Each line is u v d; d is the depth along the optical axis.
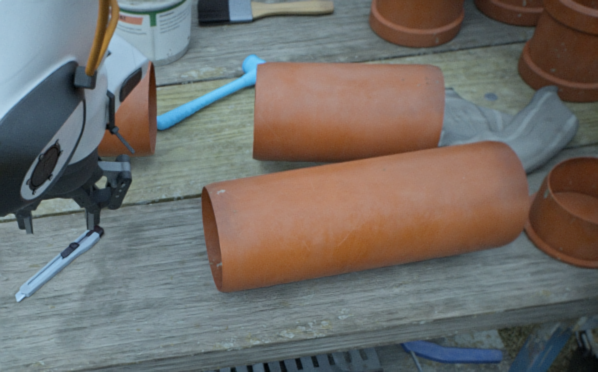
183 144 0.915
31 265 0.801
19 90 0.396
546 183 0.766
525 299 0.743
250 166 0.884
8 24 0.386
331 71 0.775
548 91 0.893
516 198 0.674
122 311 0.756
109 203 0.671
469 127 0.879
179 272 0.785
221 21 1.075
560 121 0.853
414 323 0.734
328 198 0.663
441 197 0.668
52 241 0.822
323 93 0.765
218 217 0.656
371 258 0.687
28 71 0.397
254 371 1.079
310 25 1.067
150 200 0.858
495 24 1.048
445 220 0.673
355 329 0.729
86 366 0.716
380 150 0.785
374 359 1.083
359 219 0.663
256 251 0.660
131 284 0.778
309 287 0.765
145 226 0.830
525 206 0.679
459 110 0.895
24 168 0.405
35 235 0.829
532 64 0.943
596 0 0.939
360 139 0.776
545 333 0.867
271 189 0.668
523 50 0.965
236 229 0.654
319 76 0.772
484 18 1.058
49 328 0.746
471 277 0.763
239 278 0.675
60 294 0.774
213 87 0.985
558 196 0.824
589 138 0.889
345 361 1.083
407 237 0.676
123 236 0.822
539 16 1.026
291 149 0.795
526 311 0.746
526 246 0.786
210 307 0.754
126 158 0.639
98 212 0.685
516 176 0.674
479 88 0.958
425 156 0.690
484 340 1.208
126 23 0.968
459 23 1.014
